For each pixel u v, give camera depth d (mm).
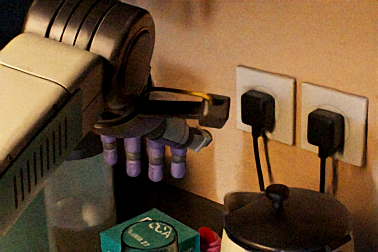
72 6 578
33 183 513
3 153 478
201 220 1206
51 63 537
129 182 1281
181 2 1123
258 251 797
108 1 586
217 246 1097
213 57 1118
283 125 1066
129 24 569
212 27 1102
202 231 1093
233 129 1135
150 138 714
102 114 643
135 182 1272
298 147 1074
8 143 483
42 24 575
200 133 773
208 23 1105
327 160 1051
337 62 996
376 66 964
